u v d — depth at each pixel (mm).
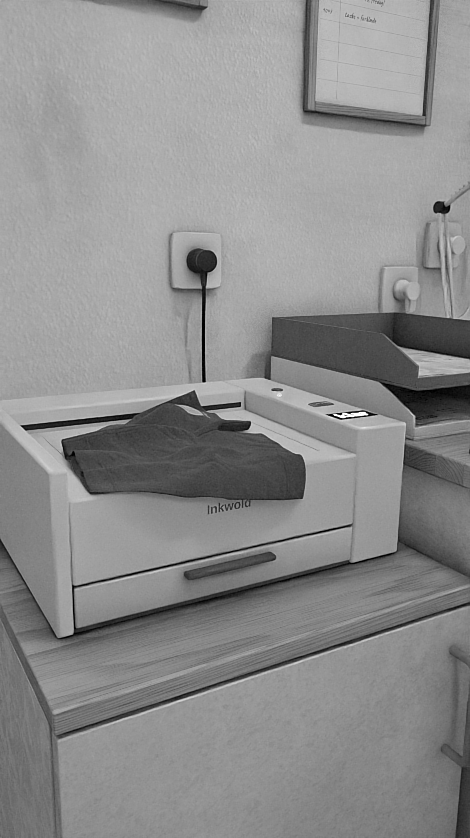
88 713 545
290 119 1097
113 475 653
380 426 764
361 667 686
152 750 583
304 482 717
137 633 643
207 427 800
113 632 645
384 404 897
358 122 1160
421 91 1201
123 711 561
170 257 1042
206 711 602
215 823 633
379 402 905
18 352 963
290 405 862
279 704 643
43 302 966
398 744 737
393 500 796
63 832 556
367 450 761
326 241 1176
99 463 689
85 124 947
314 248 1167
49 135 927
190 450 715
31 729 614
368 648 686
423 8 1169
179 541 667
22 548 723
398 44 1159
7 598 706
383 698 711
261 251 1119
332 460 740
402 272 1258
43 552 640
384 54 1150
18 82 896
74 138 943
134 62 962
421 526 850
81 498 611
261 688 628
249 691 622
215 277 1077
